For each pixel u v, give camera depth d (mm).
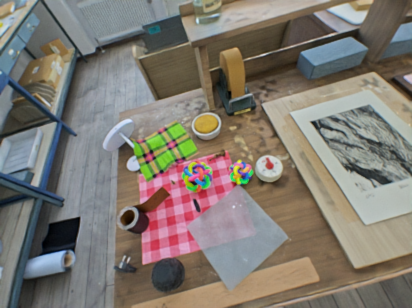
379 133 535
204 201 534
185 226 507
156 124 724
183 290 434
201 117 646
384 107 575
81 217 1578
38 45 2732
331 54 668
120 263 427
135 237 516
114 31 2824
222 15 519
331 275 402
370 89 622
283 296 398
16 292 1130
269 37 966
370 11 644
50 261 1291
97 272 1333
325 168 512
